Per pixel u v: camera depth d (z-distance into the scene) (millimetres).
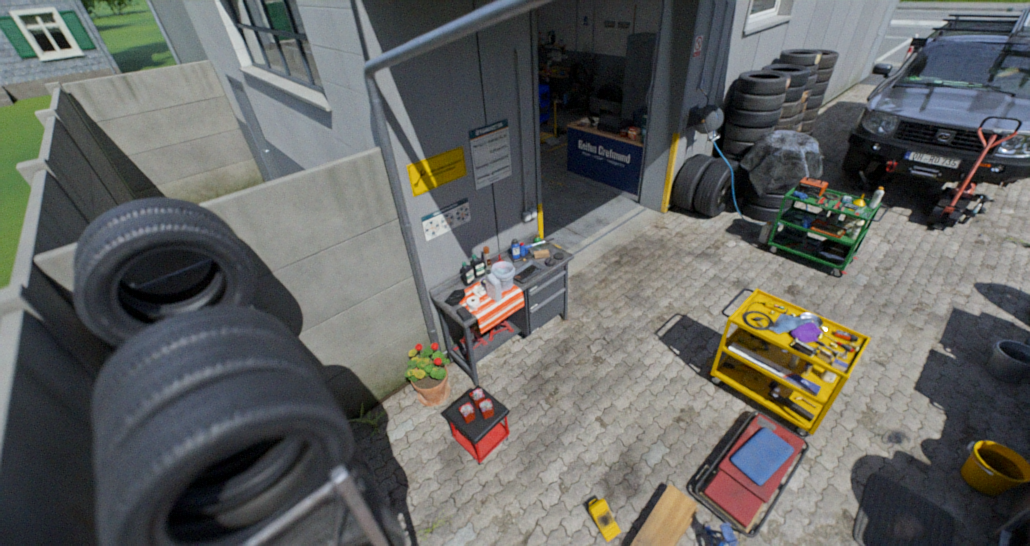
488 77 3143
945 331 4008
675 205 6306
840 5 7634
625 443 3301
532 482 3102
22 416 1284
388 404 3738
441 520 2879
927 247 5078
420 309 3662
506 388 3798
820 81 6674
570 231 5888
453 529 2877
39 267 1968
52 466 1291
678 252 5322
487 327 3452
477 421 3095
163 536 1018
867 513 2789
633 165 6216
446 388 3824
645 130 5896
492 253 3959
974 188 6139
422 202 3192
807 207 5980
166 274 2286
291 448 1414
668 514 2785
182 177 6975
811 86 6367
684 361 3916
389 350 3608
